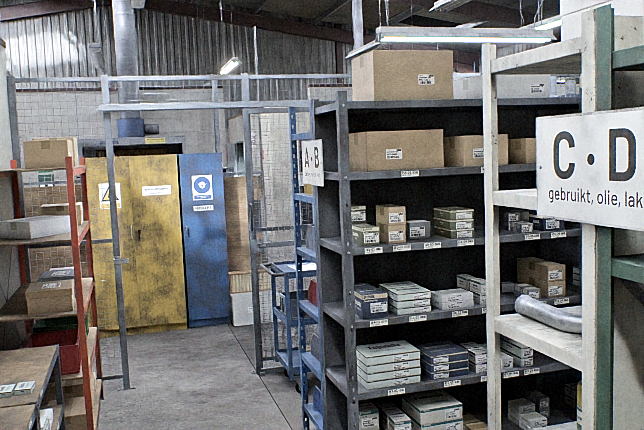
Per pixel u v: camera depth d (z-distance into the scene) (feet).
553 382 11.364
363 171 9.023
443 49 64.168
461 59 64.772
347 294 8.833
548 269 9.795
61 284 12.978
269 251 40.114
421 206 10.407
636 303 4.117
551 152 4.280
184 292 22.585
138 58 57.005
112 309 21.985
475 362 9.591
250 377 17.607
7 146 15.237
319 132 9.857
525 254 10.992
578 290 10.209
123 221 21.840
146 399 16.283
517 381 11.164
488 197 5.144
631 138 3.586
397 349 9.380
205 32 58.341
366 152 8.852
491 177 5.081
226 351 20.032
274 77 17.410
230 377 17.669
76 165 14.561
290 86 60.816
